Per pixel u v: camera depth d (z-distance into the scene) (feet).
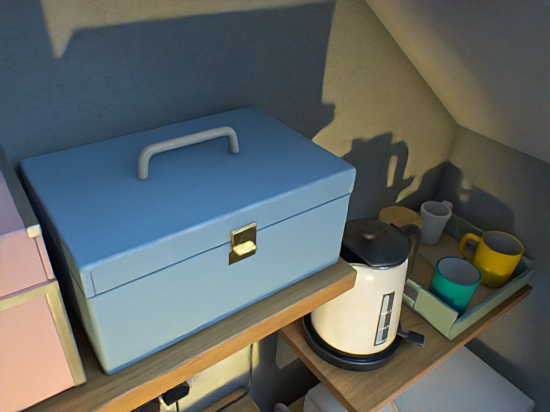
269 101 2.194
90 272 1.158
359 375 2.522
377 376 2.522
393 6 2.100
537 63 1.792
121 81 1.713
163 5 1.663
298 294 1.718
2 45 1.429
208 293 1.475
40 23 1.460
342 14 2.191
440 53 2.294
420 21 2.077
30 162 1.538
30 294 1.090
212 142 1.719
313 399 3.318
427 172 3.490
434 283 2.811
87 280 1.160
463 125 3.330
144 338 1.401
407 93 2.824
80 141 1.736
